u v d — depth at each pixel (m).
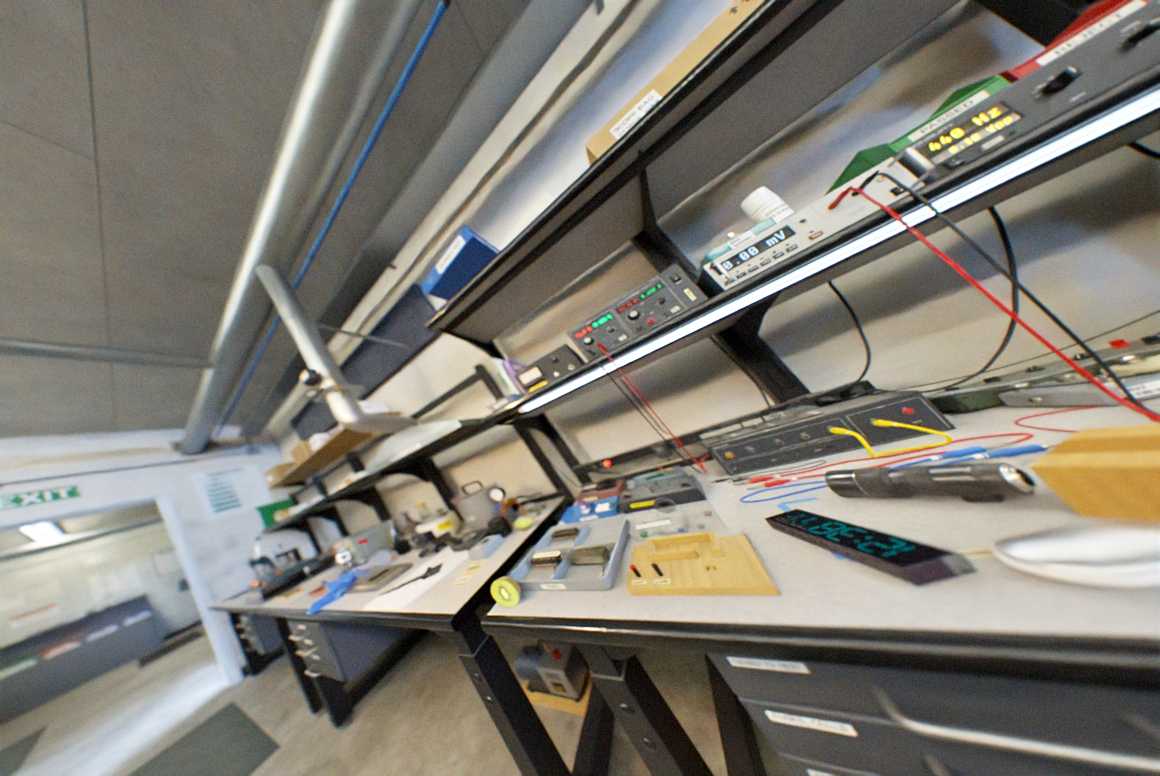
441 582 0.685
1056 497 0.272
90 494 1.968
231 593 2.180
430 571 0.792
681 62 0.517
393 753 0.943
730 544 0.376
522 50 0.864
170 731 1.646
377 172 1.171
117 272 1.171
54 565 4.234
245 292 1.183
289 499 2.656
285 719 1.346
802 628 0.240
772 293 0.494
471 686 1.105
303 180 0.873
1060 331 0.598
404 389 1.759
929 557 0.243
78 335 1.366
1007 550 0.221
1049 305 0.599
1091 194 0.556
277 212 0.940
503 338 1.318
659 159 0.615
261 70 0.814
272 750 1.169
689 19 0.806
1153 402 0.353
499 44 0.840
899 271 0.693
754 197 0.579
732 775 0.527
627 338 0.623
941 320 0.673
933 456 0.406
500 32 0.832
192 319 1.513
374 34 0.654
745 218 0.819
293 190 0.892
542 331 1.210
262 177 1.048
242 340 1.415
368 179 1.183
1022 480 0.281
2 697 3.316
